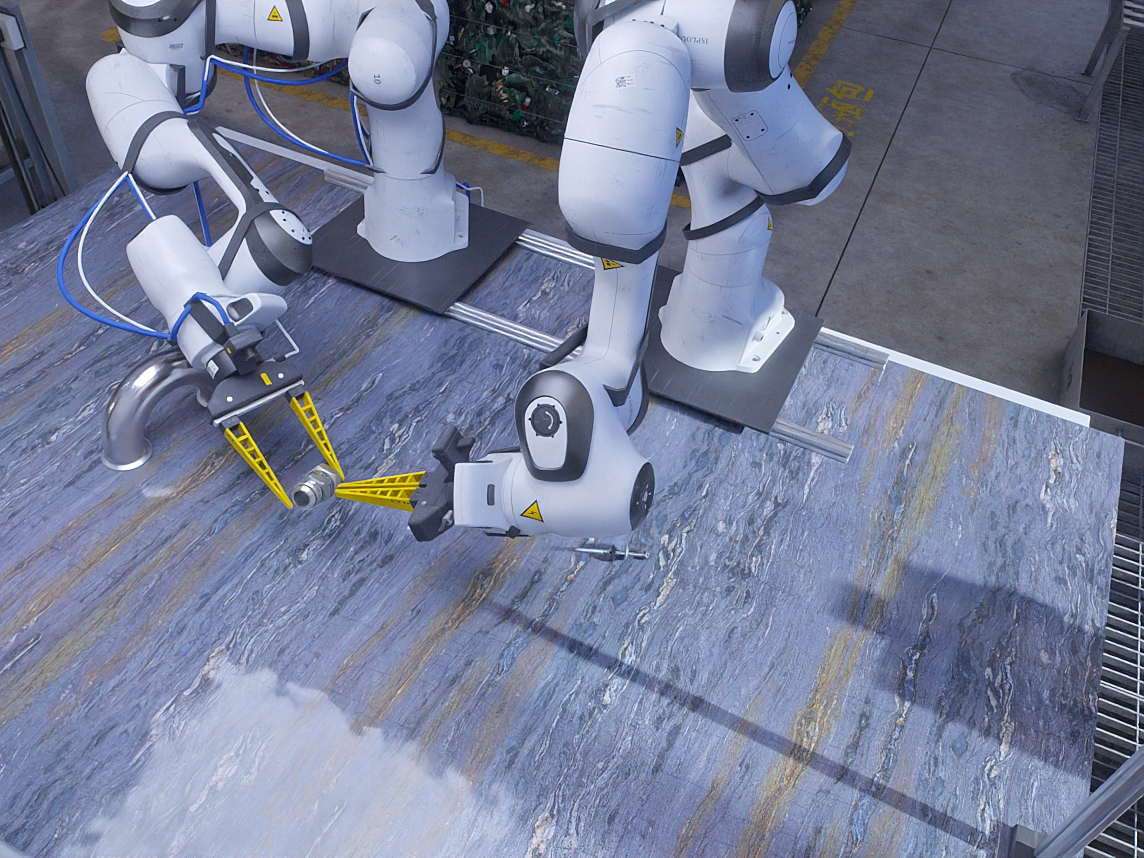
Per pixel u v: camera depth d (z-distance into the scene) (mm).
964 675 1110
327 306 1512
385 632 1101
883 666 1112
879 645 1132
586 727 1034
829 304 3118
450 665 1077
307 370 1405
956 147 3933
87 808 940
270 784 968
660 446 1341
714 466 1320
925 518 1277
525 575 1170
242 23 1334
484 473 964
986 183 3740
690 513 1257
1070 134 4080
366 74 1286
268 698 1034
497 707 1044
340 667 1066
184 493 1227
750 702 1068
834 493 1299
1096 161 3931
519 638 1107
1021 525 1279
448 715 1034
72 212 1648
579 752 1013
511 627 1117
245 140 1860
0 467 1238
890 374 1482
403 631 1104
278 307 1146
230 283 1197
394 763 992
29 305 1468
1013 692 1098
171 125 1240
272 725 1013
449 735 1018
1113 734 2083
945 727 1061
